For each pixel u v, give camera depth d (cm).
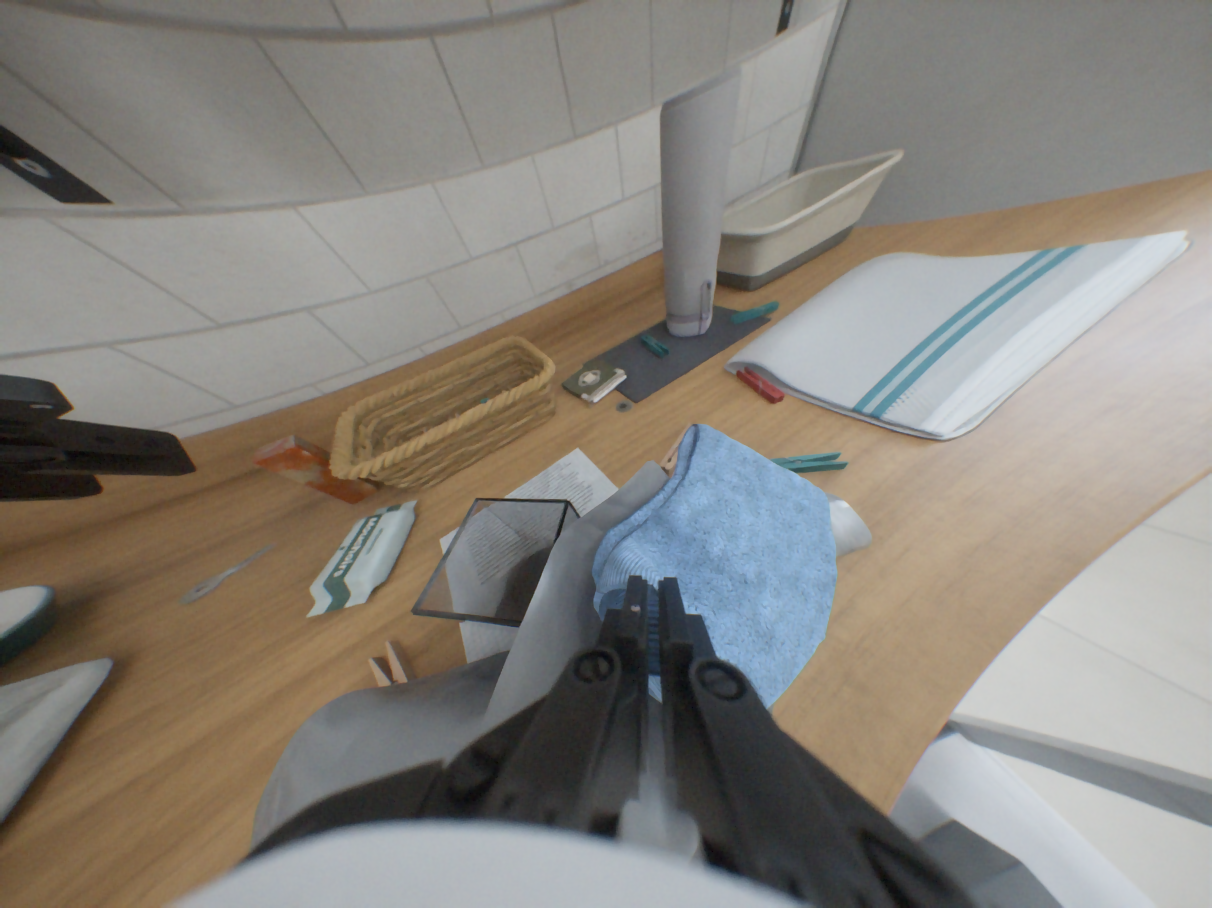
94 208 30.0
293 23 29.6
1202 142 43.6
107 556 35.5
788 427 27.7
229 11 28.6
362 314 39.4
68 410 15.5
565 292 52.0
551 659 12.9
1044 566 17.8
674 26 42.7
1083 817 66.7
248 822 18.1
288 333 37.4
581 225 47.5
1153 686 75.5
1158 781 39.8
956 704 14.9
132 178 29.9
